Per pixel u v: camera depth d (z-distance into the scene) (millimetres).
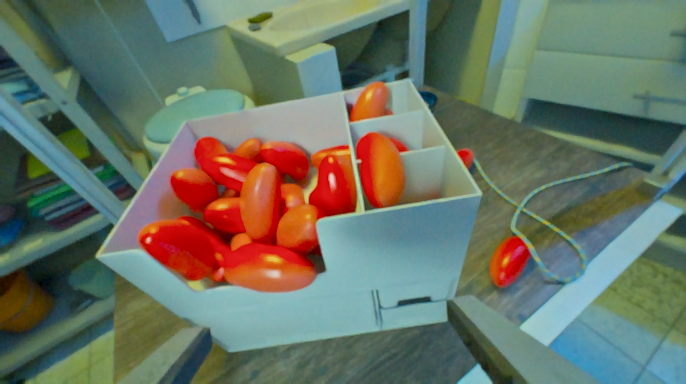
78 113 774
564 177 495
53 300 1191
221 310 287
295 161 362
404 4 1038
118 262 217
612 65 784
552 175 502
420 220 211
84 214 950
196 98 1087
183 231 227
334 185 241
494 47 1345
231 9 1190
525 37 1358
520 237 385
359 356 343
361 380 325
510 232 433
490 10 1267
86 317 1121
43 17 920
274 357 357
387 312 326
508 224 444
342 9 1292
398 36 1346
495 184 508
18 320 1070
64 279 1281
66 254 1325
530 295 363
